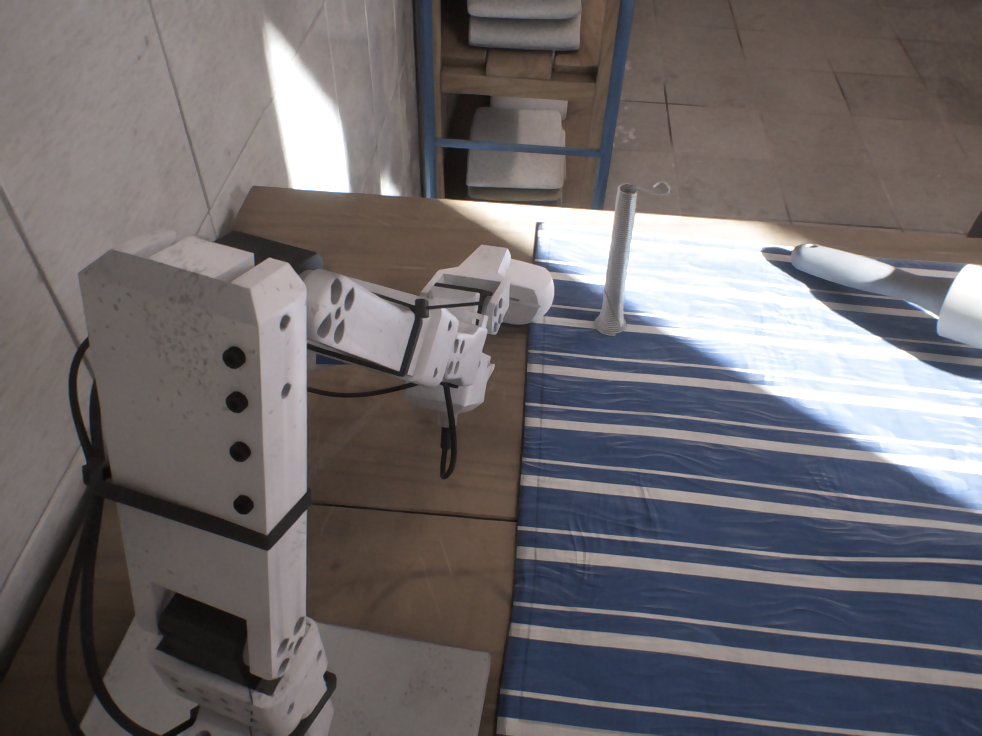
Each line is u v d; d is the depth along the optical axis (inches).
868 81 108.04
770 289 24.04
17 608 16.99
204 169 24.69
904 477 19.42
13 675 15.64
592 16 68.26
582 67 62.30
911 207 88.32
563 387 21.10
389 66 52.20
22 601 17.15
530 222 26.05
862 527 18.25
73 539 18.97
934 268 24.90
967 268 21.10
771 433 20.26
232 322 7.48
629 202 19.60
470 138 76.38
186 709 14.65
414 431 20.04
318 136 36.99
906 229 85.54
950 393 21.36
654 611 16.88
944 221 86.71
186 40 22.75
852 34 117.86
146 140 20.94
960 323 20.89
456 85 62.82
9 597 16.69
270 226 25.54
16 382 16.35
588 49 64.03
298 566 9.90
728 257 24.99
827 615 16.92
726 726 15.29
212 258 7.95
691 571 17.55
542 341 22.25
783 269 24.67
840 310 23.49
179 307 7.62
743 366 21.83
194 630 10.04
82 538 9.13
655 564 17.64
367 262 24.45
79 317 18.47
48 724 15.04
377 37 47.86
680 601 17.06
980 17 123.24
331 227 25.59
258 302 7.53
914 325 23.14
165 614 10.15
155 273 7.71
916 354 22.33
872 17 122.13
